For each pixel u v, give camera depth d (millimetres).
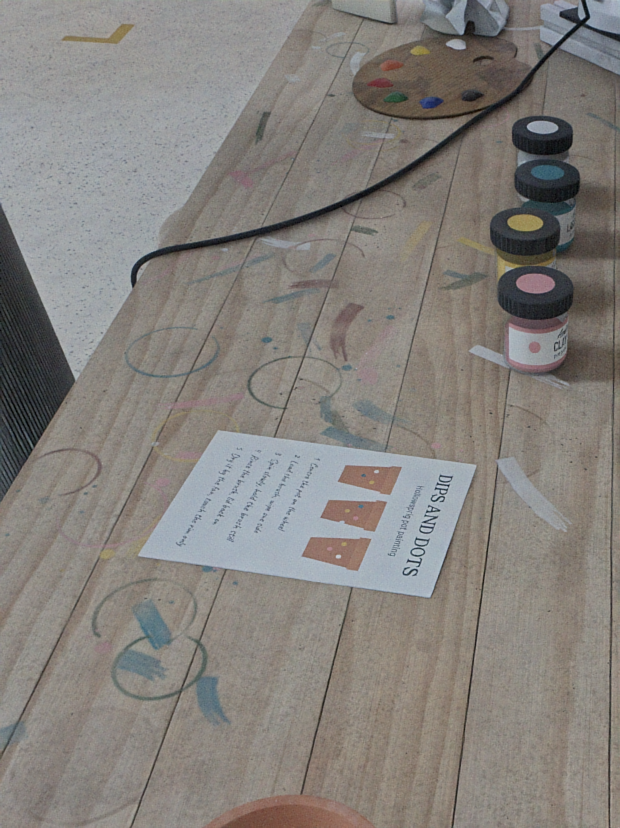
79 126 2838
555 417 766
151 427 738
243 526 671
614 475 724
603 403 781
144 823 522
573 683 596
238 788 539
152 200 2570
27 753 548
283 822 432
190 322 831
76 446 720
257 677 589
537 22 1334
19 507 676
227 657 598
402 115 1111
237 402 762
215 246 914
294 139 1068
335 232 940
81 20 3376
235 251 909
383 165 1036
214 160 1027
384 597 635
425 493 700
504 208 985
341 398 771
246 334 823
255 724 567
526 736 569
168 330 822
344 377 789
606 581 653
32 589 627
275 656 600
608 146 1089
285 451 724
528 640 617
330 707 577
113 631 607
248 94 3033
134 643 601
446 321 848
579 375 804
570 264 919
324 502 690
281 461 716
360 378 789
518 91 1161
